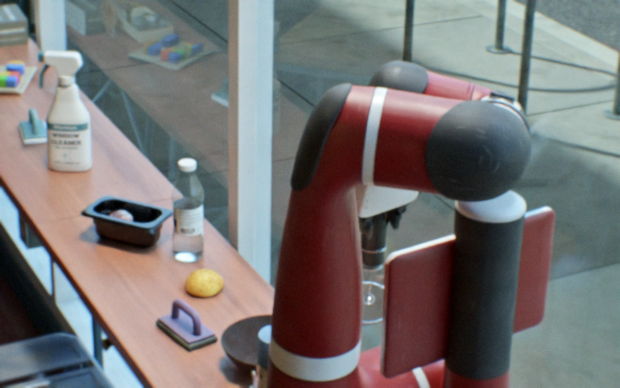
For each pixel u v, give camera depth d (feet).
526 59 20.225
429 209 18.316
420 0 26.715
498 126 4.771
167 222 9.768
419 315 5.410
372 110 4.821
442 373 5.710
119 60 23.234
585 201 18.659
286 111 21.325
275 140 20.286
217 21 25.232
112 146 10.960
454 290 5.437
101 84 22.194
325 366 5.255
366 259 7.320
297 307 5.156
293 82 22.473
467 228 5.281
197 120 20.909
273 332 5.313
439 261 5.370
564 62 23.717
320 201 4.929
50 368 9.906
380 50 24.001
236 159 9.412
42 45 13.353
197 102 21.576
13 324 15.358
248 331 8.260
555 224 18.000
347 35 24.687
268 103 9.330
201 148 19.954
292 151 19.937
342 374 5.312
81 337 13.879
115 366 13.410
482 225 5.241
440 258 5.369
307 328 5.178
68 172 10.492
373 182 4.919
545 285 5.790
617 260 17.121
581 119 21.352
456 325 5.471
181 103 21.522
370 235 7.032
